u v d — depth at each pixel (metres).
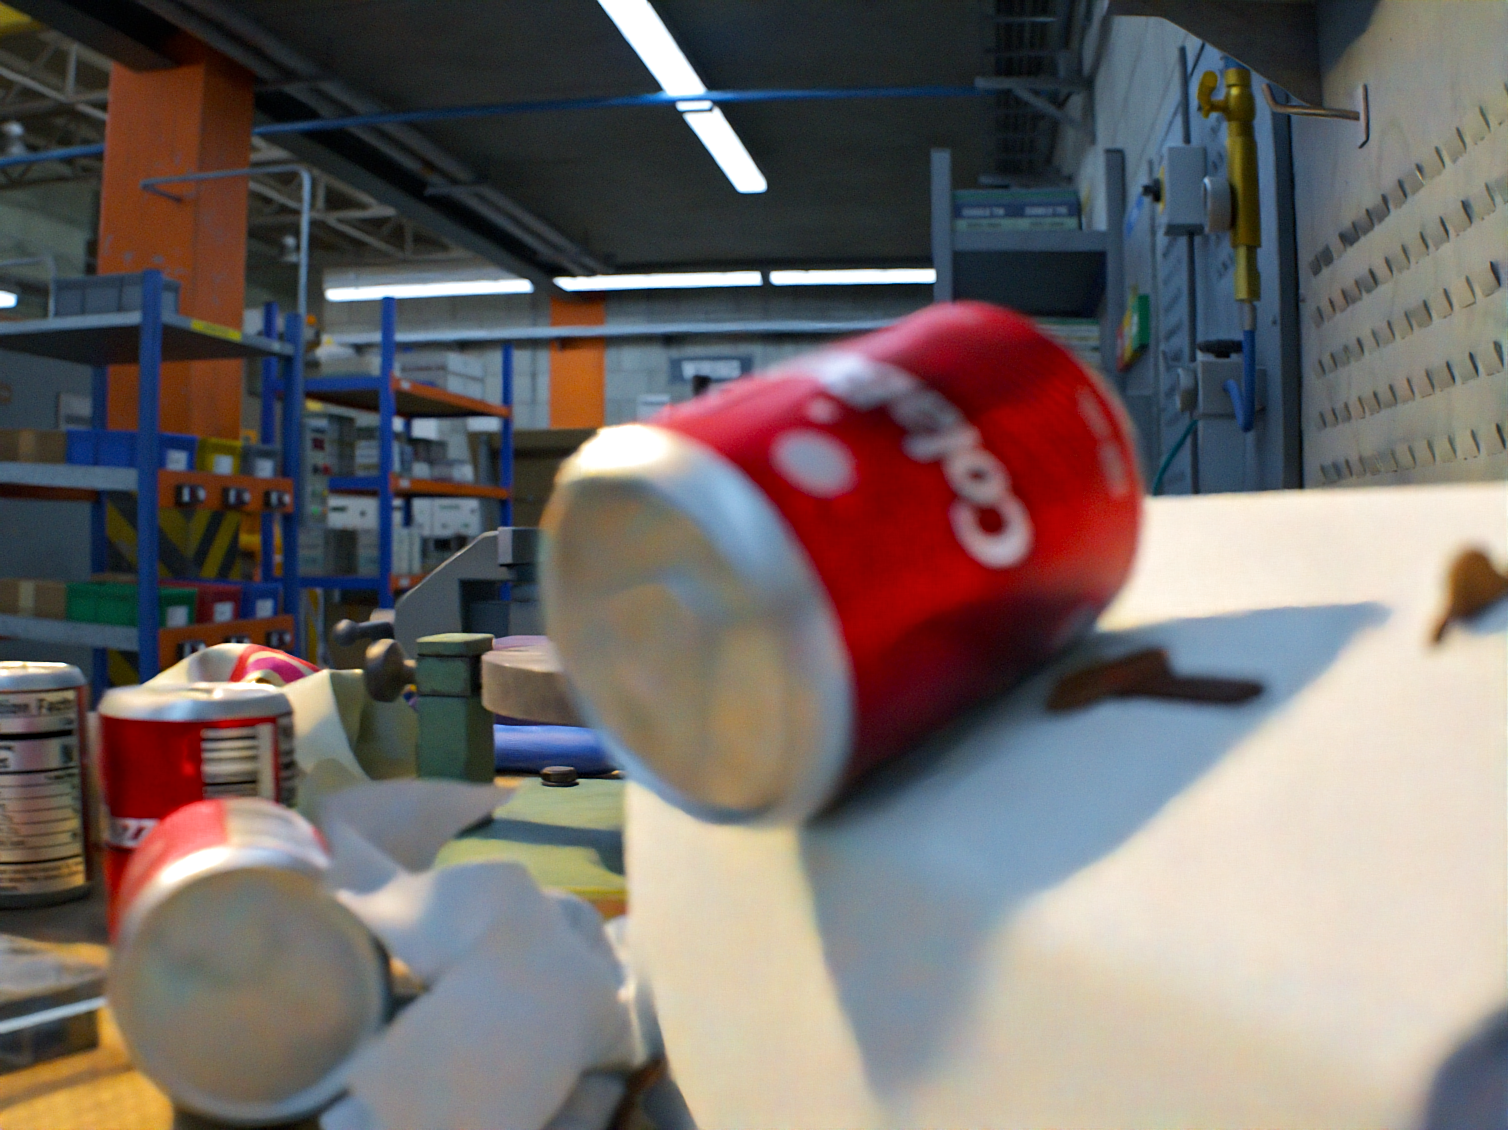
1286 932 0.156
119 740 0.489
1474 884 0.148
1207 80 1.387
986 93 5.493
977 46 5.613
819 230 9.224
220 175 4.838
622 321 11.084
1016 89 4.334
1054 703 0.261
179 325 3.957
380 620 1.336
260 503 4.467
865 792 0.261
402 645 1.296
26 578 4.134
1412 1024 0.129
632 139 7.054
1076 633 0.284
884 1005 0.234
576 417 11.148
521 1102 0.309
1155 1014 0.163
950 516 0.248
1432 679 0.207
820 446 0.243
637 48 5.250
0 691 0.564
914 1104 0.223
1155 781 0.214
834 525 0.235
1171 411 2.498
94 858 0.674
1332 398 1.289
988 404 0.262
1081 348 3.586
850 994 0.247
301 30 5.293
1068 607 0.272
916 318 0.290
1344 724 0.205
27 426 6.828
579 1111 0.334
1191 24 1.284
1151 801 0.207
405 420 7.072
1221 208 1.458
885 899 0.234
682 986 0.341
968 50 5.666
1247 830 0.185
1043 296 4.324
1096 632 0.303
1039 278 4.024
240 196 5.493
